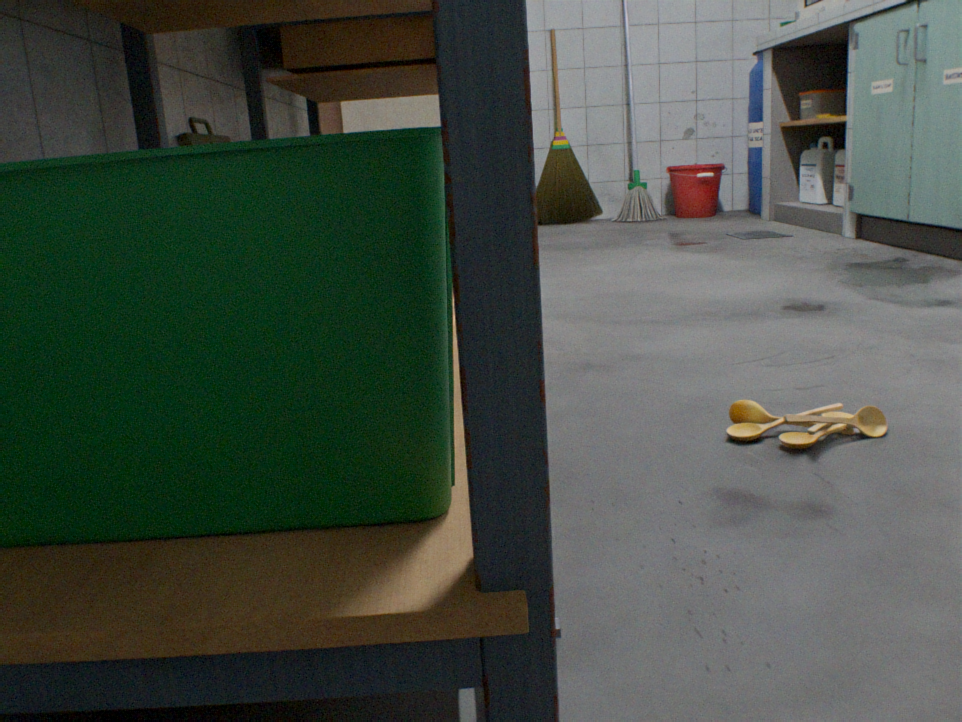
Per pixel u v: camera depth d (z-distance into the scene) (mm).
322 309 419
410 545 438
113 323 418
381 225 406
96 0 932
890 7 2371
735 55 3989
